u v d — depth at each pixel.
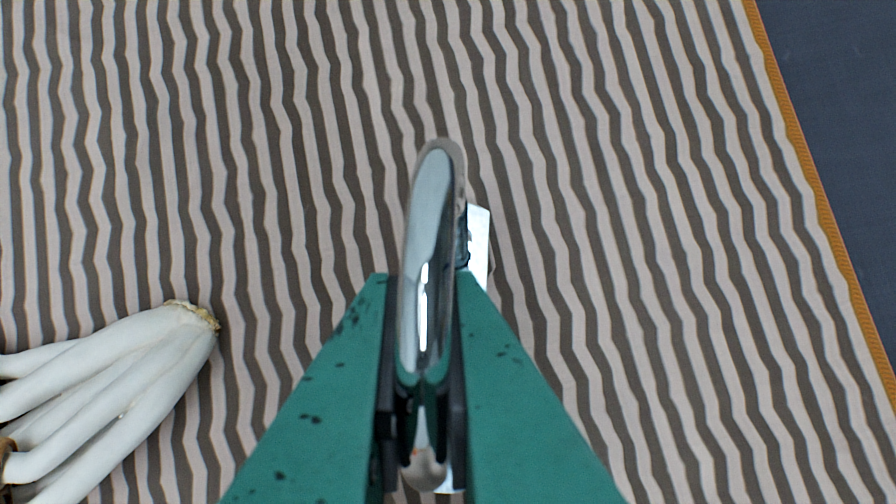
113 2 0.224
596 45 0.212
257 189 0.206
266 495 0.063
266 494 0.063
